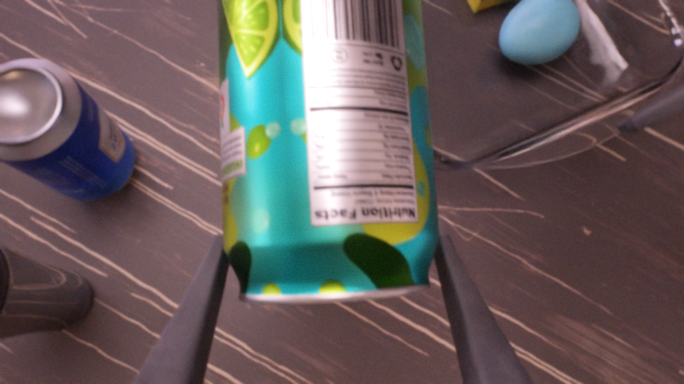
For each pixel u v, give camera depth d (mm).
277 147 122
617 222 424
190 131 404
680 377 395
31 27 413
